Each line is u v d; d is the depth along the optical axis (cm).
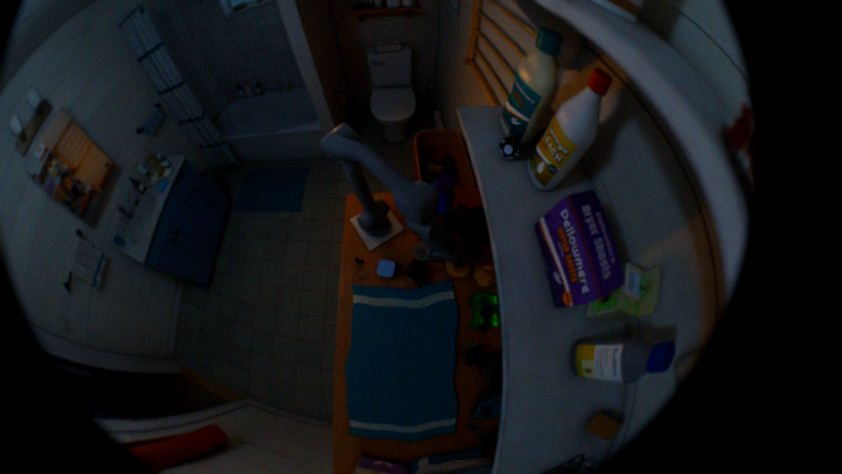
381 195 94.4
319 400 95.4
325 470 31.5
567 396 13.2
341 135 49.7
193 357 106.7
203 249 150.5
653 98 6.2
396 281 72.3
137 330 79.3
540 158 36.3
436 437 33.0
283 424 69.2
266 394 95.5
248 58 208.8
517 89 40.2
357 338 60.4
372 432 36.9
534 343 22.3
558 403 13.0
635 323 14.4
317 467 33.0
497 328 55.8
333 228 181.1
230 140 204.6
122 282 85.1
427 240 49.5
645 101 19.7
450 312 62.3
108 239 83.7
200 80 199.2
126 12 85.8
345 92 229.6
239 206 202.9
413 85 240.5
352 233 85.5
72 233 51.0
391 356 55.6
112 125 96.6
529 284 28.8
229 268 163.6
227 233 185.6
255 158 230.5
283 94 243.4
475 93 118.7
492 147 47.1
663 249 14.0
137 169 123.1
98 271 62.7
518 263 31.5
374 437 35.3
